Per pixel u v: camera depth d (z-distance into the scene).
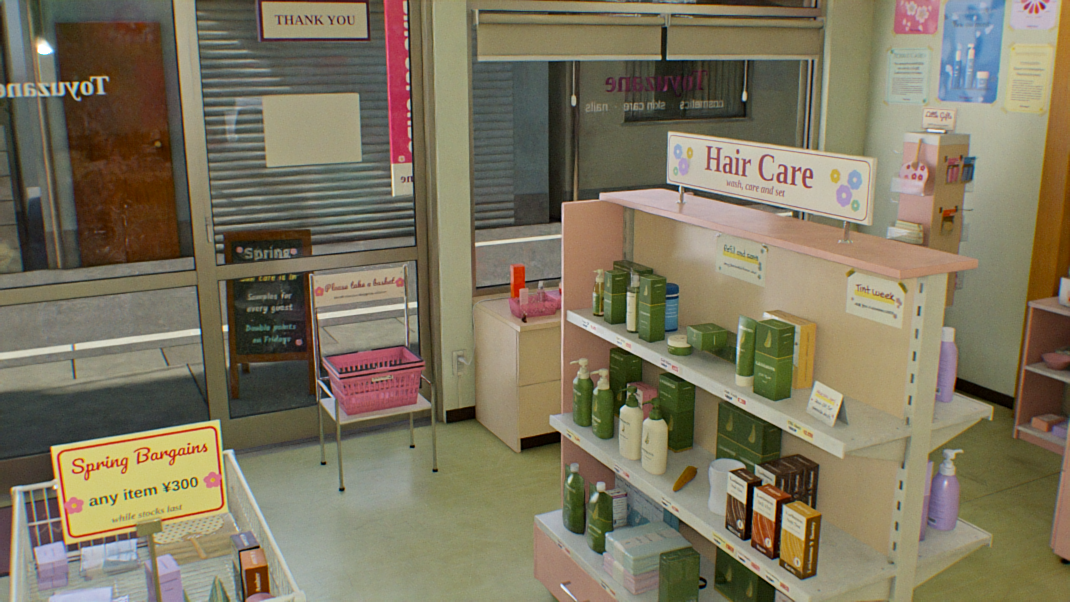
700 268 2.741
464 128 4.384
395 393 4.139
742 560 2.243
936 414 2.152
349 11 3.993
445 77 4.289
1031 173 4.574
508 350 4.284
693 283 2.780
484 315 4.483
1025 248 4.652
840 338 2.272
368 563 3.393
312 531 3.619
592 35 4.605
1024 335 4.588
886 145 5.364
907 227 4.573
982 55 4.736
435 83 4.285
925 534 2.311
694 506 2.465
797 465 2.340
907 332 2.086
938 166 4.438
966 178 4.464
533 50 4.483
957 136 4.453
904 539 2.148
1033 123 4.533
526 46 4.463
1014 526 3.630
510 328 4.237
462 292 4.563
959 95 4.887
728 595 2.647
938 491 2.311
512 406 4.316
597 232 3.014
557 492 3.941
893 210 5.374
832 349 2.300
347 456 4.292
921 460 2.113
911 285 2.061
